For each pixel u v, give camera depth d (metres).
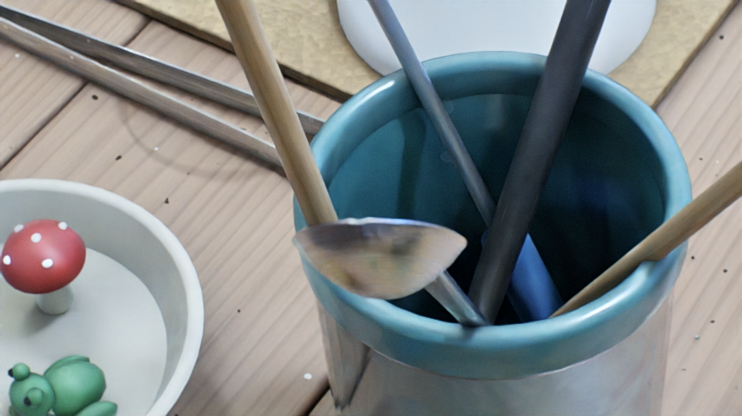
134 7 0.640
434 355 0.381
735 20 0.615
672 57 0.596
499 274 0.439
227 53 0.623
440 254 0.232
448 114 0.440
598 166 0.437
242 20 0.349
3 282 0.553
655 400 0.433
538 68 0.429
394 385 0.401
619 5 0.590
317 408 0.520
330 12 0.624
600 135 0.431
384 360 0.396
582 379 0.394
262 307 0.546
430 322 0.379
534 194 0.430
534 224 0.468
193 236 0.568
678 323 0.530
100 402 0.509
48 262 0.521
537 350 0.377
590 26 0.411
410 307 0.485
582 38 0.412
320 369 0.529
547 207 0.461
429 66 0.431
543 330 0.376
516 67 0.431
